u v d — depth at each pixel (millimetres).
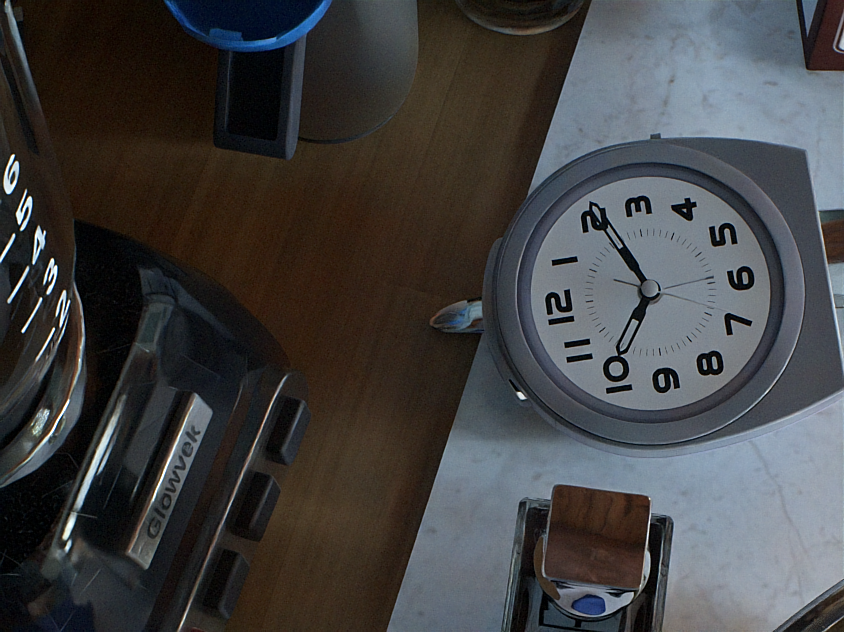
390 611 727
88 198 771
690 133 779
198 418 638
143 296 616
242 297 760
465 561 730
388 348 755
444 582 727
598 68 787
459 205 772
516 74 789
